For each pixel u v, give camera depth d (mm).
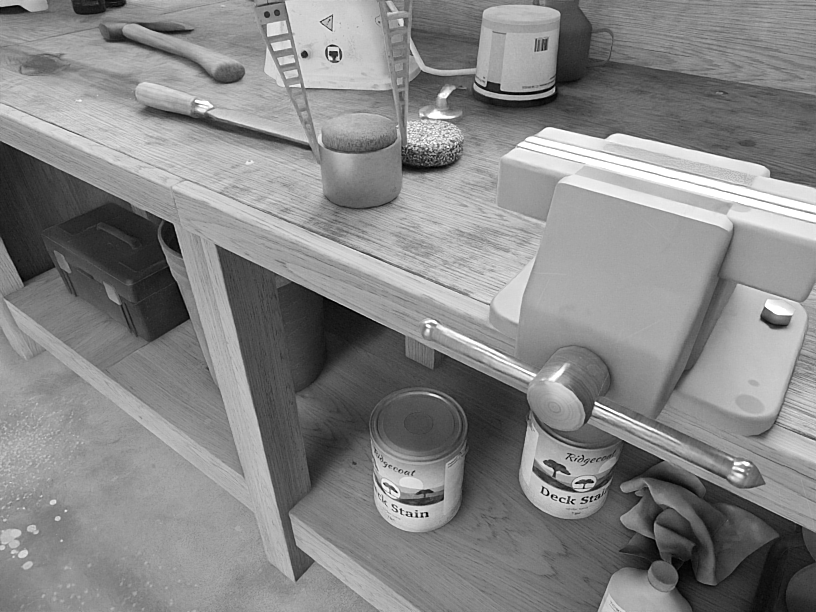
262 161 591
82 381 1620
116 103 735
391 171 502
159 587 1161
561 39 752
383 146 487
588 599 918
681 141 622
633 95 741
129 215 1546
